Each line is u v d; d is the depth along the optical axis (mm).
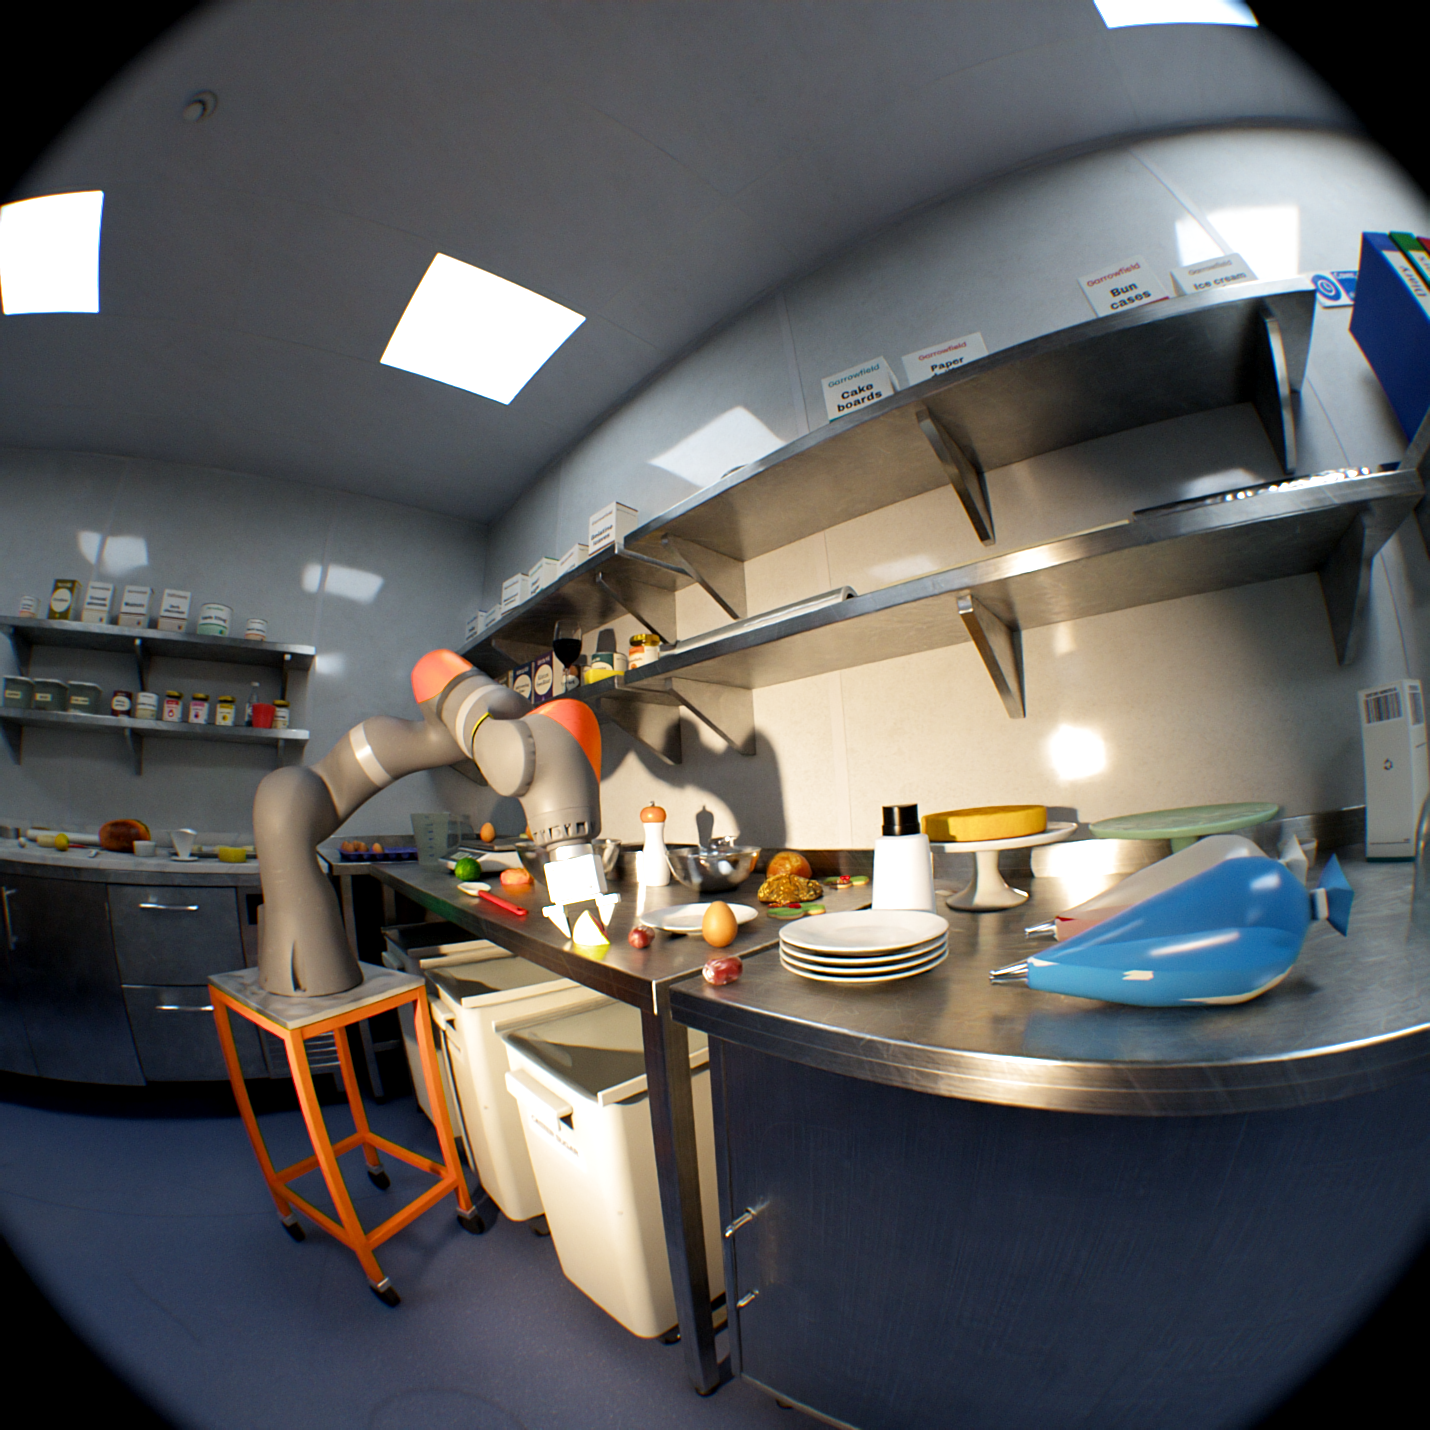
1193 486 660
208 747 1637
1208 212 465
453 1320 563
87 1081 604
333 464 1938
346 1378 293
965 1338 259
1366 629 426
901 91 630
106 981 796
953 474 845
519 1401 384
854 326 1182
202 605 1525
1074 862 797
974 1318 263
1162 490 705
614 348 1620
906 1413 253
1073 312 780
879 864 621
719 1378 495
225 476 1691
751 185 984
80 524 1113
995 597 742
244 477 1767
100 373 781
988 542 942
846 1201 387
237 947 1190
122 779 1308
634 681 1217
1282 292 290
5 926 511
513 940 739
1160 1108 198
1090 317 755
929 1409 239
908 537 1085
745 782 1367
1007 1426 167
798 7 419
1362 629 433
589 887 685
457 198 890
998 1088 276
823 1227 397
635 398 1854
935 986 428
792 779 1267
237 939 1197
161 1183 540
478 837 2496
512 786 673
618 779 1737
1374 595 407
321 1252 628
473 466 2213
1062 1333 200
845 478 1012
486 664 2223
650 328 1540
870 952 436
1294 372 419
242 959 1194
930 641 980
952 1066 302
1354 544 341
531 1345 543
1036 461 880
